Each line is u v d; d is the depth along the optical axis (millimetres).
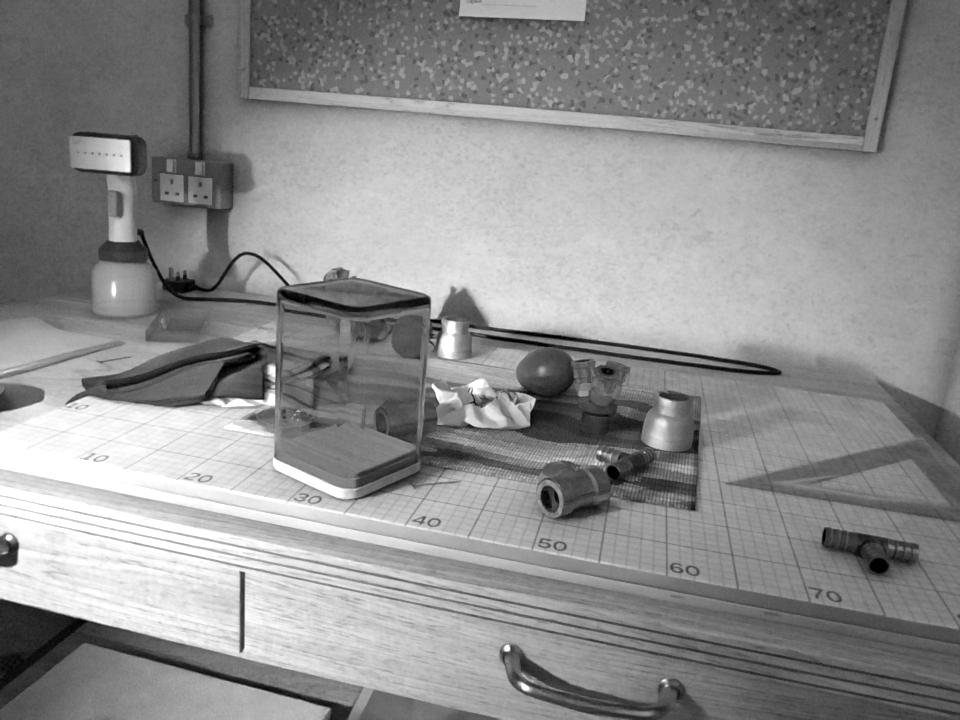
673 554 595
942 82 1183
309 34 1370
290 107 1423
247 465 684
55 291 1633
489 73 1319
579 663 622
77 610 728
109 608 718
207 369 856
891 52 1173
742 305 1330
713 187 1295
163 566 692
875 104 1195
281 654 686
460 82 1333
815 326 1312
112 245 1219
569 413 895
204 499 641
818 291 1297
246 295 1487
